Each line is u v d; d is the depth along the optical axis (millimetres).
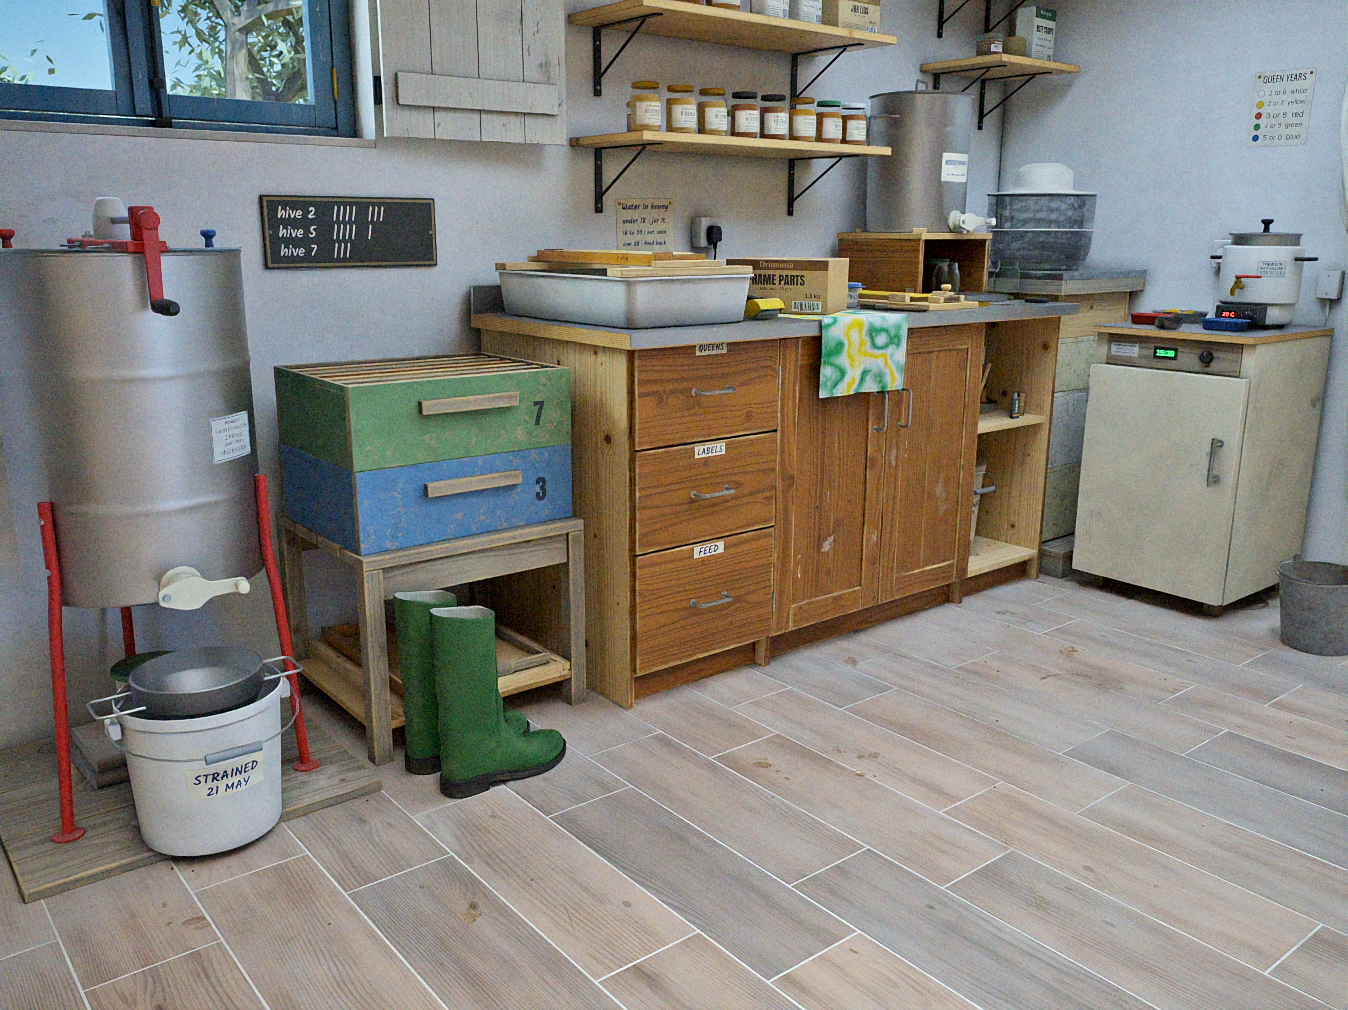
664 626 2564
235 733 1894
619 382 2407
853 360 2740
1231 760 2337
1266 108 3329
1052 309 3234
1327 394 3314
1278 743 2416
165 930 1759
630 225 3107
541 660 2529
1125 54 3640
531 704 2597
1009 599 3345
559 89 2799
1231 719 2533
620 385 2406
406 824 2074
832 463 2823
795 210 3484
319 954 1703
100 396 1851
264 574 2647
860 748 2384
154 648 2521
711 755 2350
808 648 2949
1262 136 3349
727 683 2721
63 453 1868
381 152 2630
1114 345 3278
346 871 1923
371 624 2227
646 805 2146
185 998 1605
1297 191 3297
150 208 1815
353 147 2587
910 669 2812
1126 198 3709
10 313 1831
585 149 2973
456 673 2102
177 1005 1590
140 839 1978
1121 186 3716
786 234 3480
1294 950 1722
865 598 2995
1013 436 3519
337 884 1886
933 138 3299
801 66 3388
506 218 2866
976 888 1880
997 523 3615
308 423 2335
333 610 2773
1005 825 2079
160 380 1885
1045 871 1931
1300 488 3319
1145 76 3600
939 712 2563
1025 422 3363
